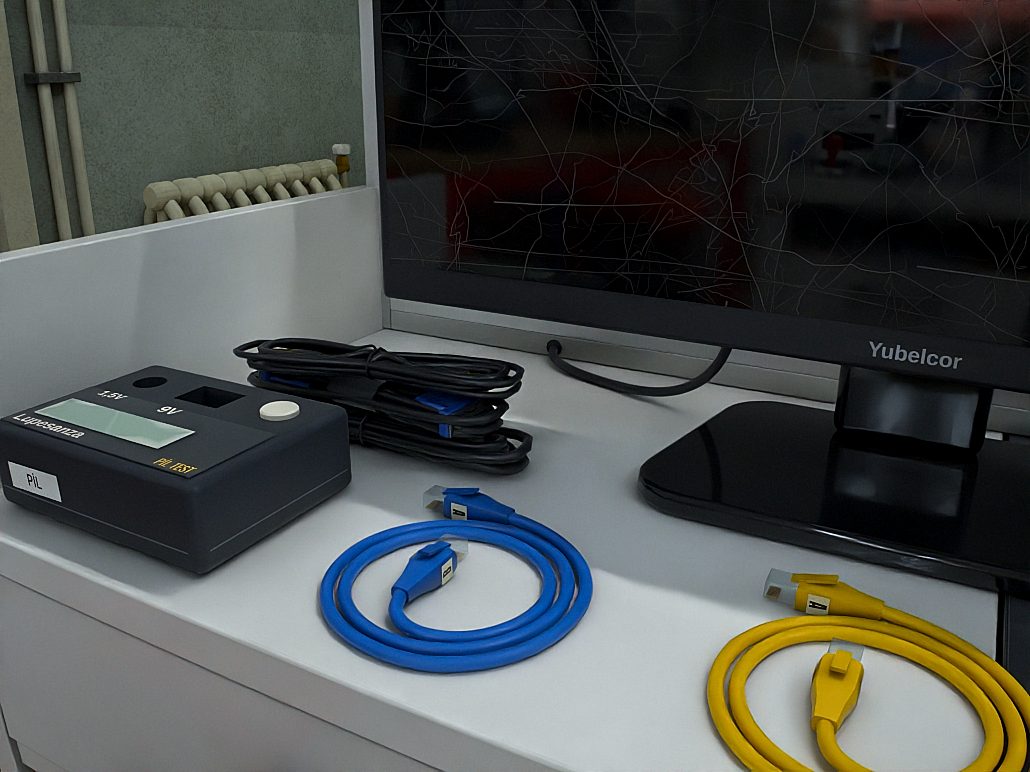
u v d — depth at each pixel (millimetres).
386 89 481
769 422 484
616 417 522
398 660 300
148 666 360
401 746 291
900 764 258
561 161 445
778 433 469
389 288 522
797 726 275
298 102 2092
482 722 277
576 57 425
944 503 393
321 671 300
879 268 388
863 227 386
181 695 354
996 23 338
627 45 411
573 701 286
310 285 612
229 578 354
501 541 377
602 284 455
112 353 476
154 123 1741
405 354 468
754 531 386
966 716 278
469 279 494
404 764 299
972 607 336
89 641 377
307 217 597
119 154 1682
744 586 351
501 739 270
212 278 531
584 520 403
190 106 1813
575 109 433
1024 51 336
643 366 598
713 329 434
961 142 357
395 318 687
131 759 392
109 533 370
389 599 342
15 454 389
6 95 1413
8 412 427
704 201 416
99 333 467
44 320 436
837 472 423
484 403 448
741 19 384
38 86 1479
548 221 459
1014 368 374
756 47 384
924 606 337
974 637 318
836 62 371
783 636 311
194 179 1736
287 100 2058
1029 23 333
